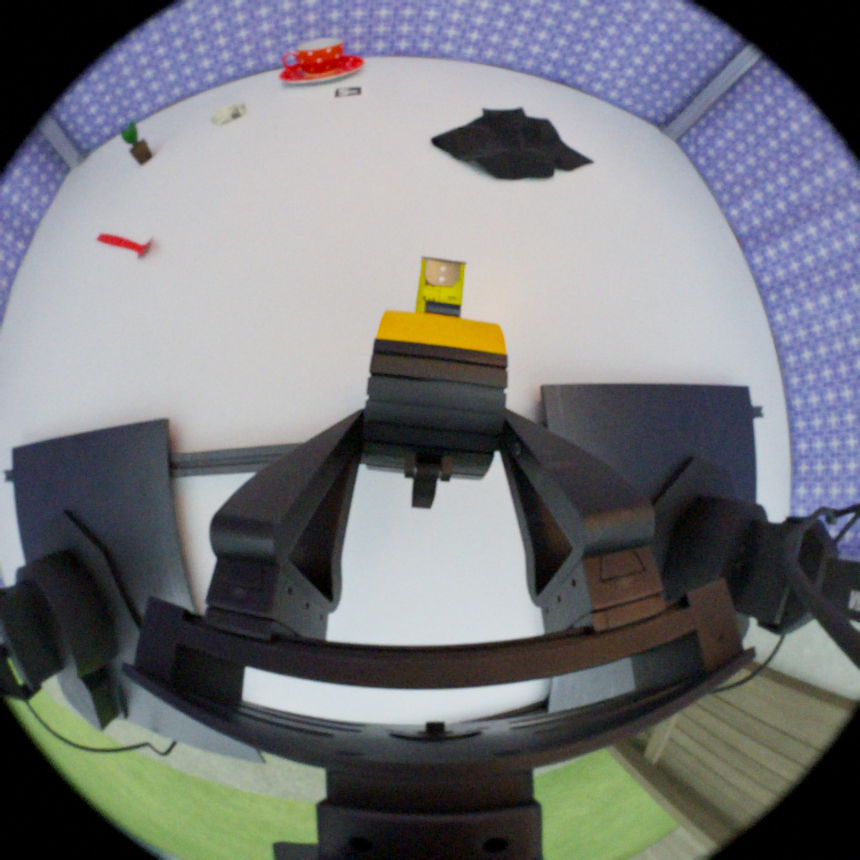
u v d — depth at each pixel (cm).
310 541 9.9
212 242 24.5
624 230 32.1
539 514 10.2
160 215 23.4
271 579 6.1
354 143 27.7
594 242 30.9
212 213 24.6
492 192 29.4
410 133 28.9
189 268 24.0
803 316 29.1
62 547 15.9
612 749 94.3
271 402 24.6
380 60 30.4
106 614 16.1
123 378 22.1
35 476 16.2
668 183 36.7
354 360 25.9
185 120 24.1
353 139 27.7
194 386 23.6
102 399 21.4
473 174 29.3
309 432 24.9
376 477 25.4
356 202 27.0
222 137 25.2
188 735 16.9
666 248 33.4
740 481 29.2
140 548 19.1
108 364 21.8
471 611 25.6
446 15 20.5
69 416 20.2
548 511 10.3
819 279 21.9
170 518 20.0
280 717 5.3
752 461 30.0
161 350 23.1
